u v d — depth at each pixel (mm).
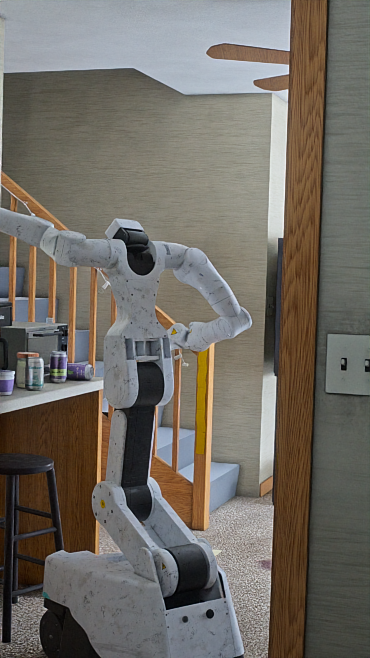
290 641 2046
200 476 5474
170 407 6499
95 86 6565
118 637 3292
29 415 4420
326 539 2028
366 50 1960
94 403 4319
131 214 6525
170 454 5920
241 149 6277
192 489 5518
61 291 6705
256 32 4655
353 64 1969
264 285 6269
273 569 2065
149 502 3612
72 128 6629
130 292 3522
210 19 4439
